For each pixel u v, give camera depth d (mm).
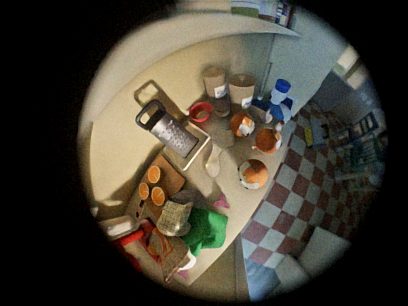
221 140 377
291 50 601
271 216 936
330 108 1448
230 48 351
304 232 789
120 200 217
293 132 1378
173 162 348
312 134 1154
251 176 238
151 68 162
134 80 141
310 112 1574
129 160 233
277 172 1150
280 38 551
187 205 249
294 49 574
